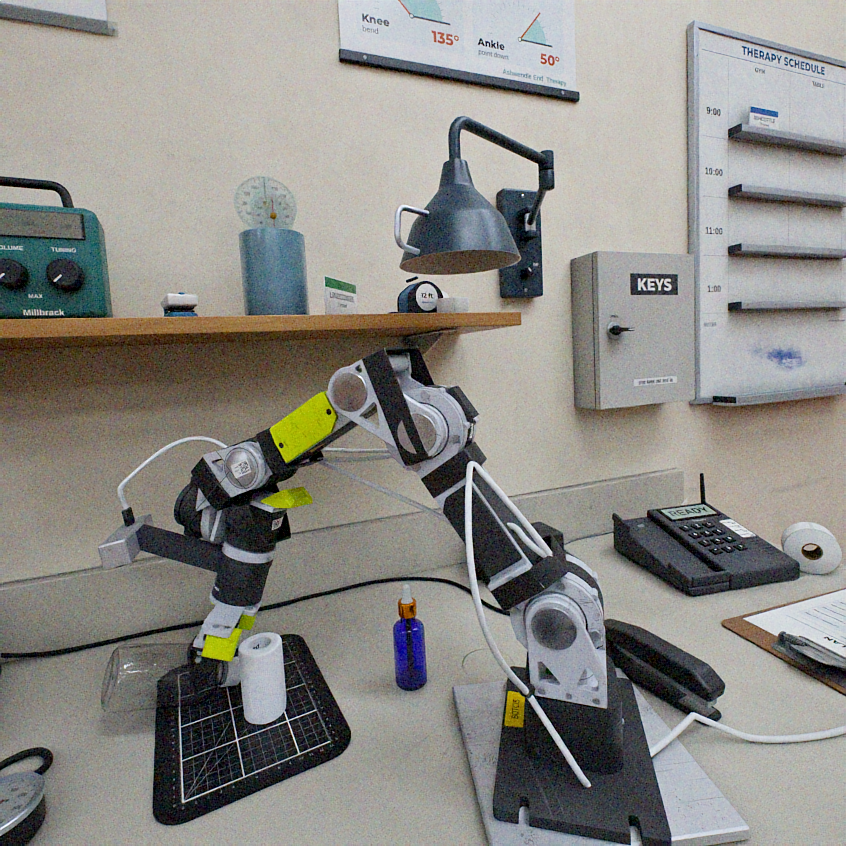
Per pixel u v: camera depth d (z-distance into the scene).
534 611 0.409
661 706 0.504
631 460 1.042
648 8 0.989
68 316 0.560
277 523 0.540
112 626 0.686
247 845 0.379
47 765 0.451
